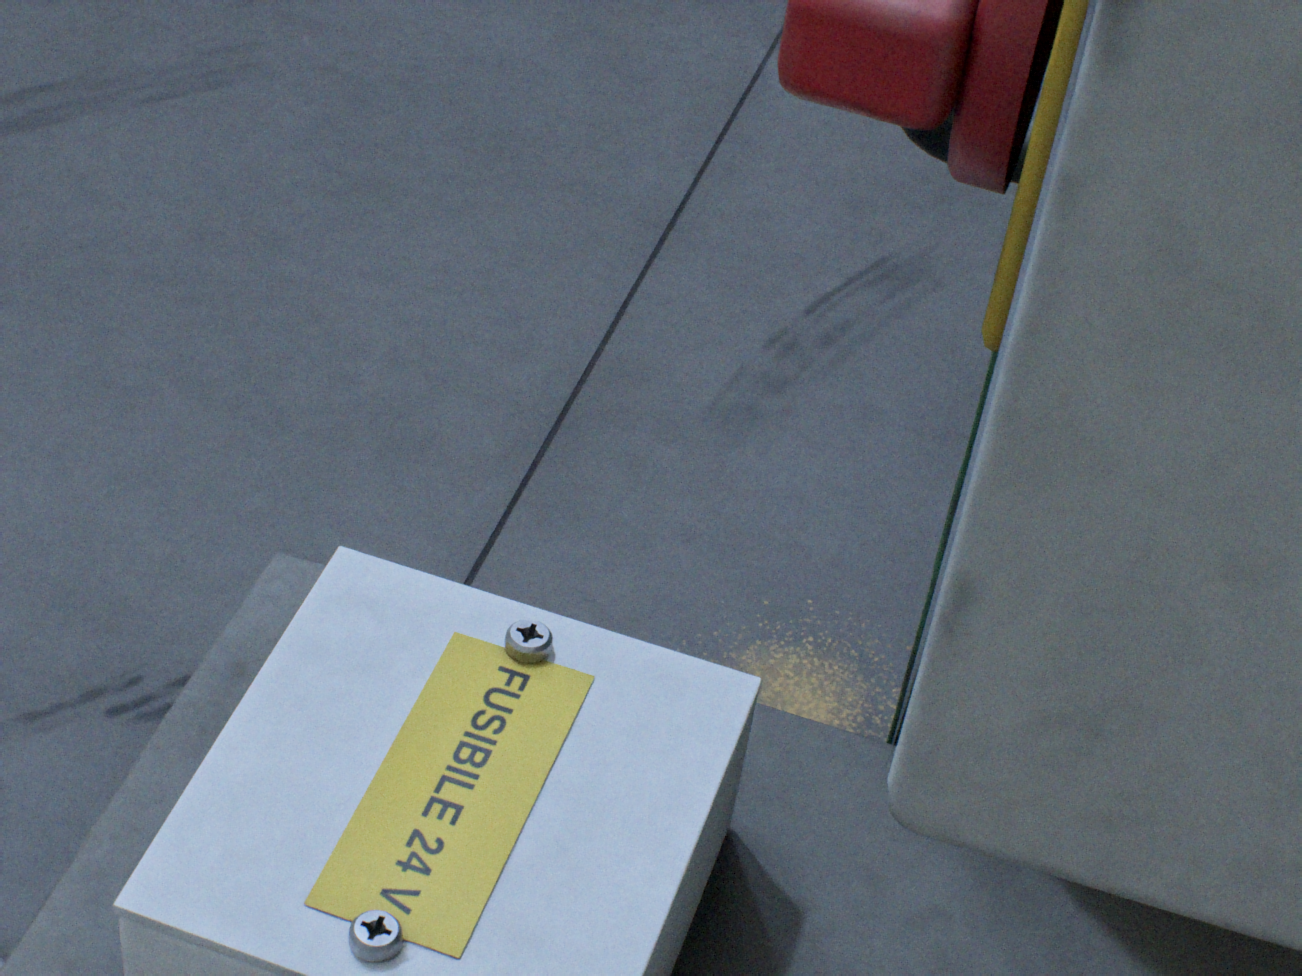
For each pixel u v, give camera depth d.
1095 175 0.199
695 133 2.549
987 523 0.228
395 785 0.480
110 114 2.451
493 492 2.061
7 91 2.465
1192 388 0.210
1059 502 0.223
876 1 0.284
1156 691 0.234
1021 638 0.235
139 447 2.052
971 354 2.300
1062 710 0.239
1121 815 0.246
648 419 2.163
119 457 2.039
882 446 2.174
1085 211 0.202
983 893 0.542
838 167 2.531
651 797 0.487
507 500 2.055
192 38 2.587
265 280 2.258
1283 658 0.226
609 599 1.975
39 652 1.850
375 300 2.253
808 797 0.559
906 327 2.321
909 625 1.994
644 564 2.013
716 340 2.267
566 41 2.669
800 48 0.290
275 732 0.488
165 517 1.987
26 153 2.379
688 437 2.150
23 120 2.426
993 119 0.292
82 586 1.912
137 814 0.530
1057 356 0.212
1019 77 0.287
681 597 1.988
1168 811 0.244
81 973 0.494
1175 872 0.249
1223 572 0.222
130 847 0.523
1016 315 0.216
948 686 0.243
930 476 2.149
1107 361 0.211
